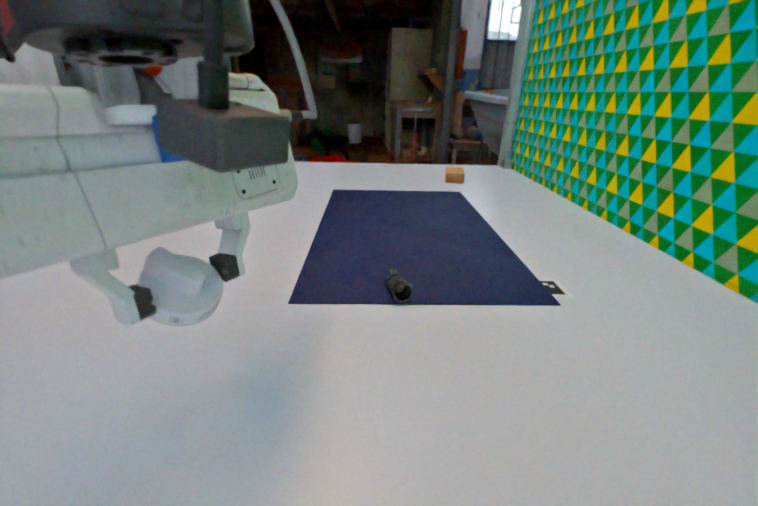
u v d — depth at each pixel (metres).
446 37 4.240
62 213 0.162
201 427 0.258
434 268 0.497
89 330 0.358
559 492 0.222
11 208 0.147
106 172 0.175
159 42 0.183
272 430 0.257
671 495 0.221
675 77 0.555
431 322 0.383
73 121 0.158
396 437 0.254
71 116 0.156
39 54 1.917
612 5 0.703
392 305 0.412
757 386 0.308
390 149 5.477
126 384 0.294
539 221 0.701
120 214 0.182
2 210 0.145
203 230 0.616
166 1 0.166
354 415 0.271
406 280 0.423
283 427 0.260
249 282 0.454
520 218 0.715
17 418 0.262
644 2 0.620
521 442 0.253
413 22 5.376
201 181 0.217
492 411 0.277
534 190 0.931
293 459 0.237
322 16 6.892
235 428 0.258
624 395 0.295
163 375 0.304
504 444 0.251
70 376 0.301
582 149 0.797
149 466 0.231
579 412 0.278
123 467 0.230
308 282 0.453
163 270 0.224
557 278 0.483
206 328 0.365
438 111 4.403
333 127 8.479
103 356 0.324
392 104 4.582
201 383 0.297
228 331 0.361
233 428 0.258
